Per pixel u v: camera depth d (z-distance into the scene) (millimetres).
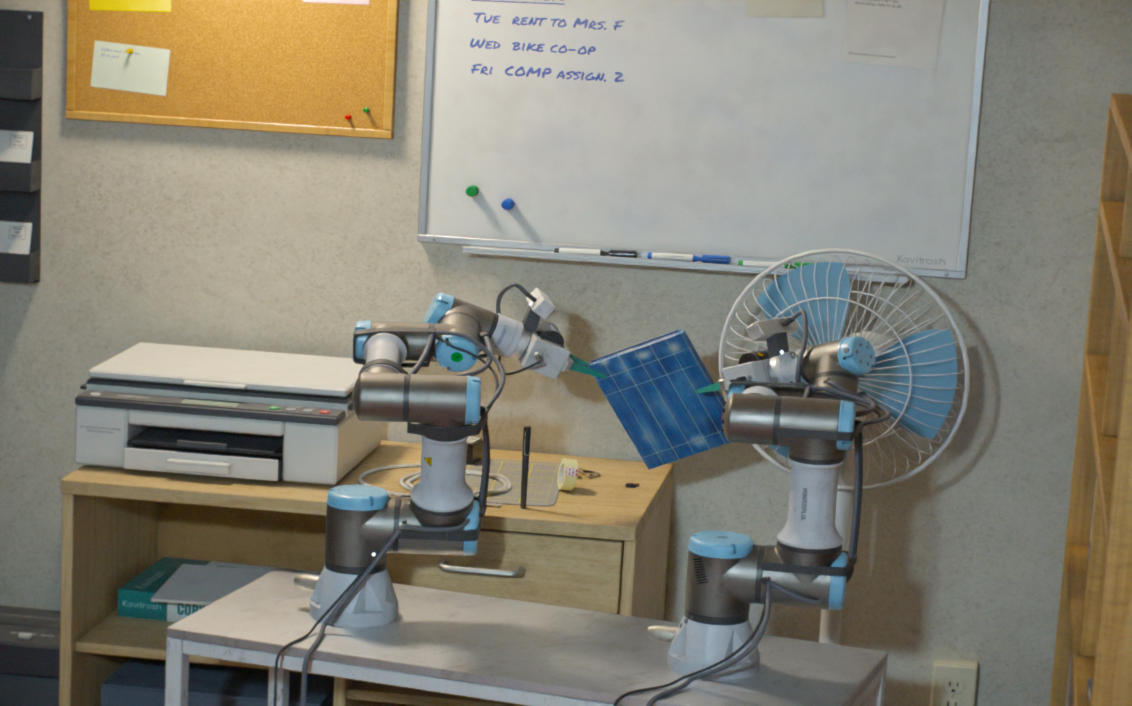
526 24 4429
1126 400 2810
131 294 4647
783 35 4367
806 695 3688
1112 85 4316
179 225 4608
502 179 4489
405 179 4529
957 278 4402
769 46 4375
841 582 3707
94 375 4347
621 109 4434
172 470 4279
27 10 4572
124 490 4224
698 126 4419
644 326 4517
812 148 4397
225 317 4629
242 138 4559
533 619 3988
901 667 4568
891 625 4555
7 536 4775
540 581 4149
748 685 3721
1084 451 4019
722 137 4417
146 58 4544
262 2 4493
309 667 3802
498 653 3814
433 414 3786
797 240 4432
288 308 4608
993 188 4379
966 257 4392
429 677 3744
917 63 4342
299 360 4500
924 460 4488
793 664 3826
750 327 3987
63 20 4566
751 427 3678
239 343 4634
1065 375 4423
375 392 3776
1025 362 4429
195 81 4539
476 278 4545
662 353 4102
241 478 4297
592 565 4131
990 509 4488
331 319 4600
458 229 4518
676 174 4441
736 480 4546
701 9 4379
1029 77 4333
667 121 4426
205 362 4447
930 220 4391
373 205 4547
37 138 4612
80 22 4549
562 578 4143
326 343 4610
